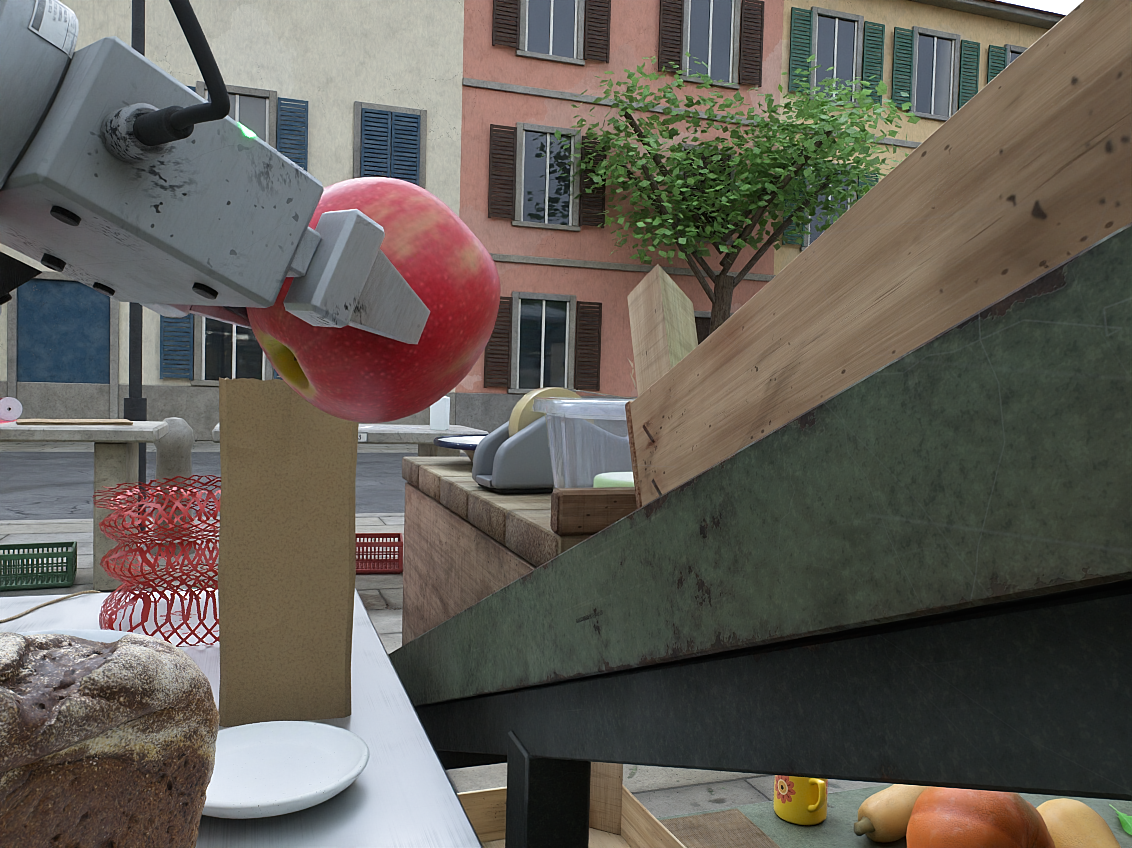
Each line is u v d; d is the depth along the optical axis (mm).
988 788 172
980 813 1123
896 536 174
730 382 308
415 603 789
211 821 406
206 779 357
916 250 222
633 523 294
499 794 1104
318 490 529
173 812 344
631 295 400
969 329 157
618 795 1127
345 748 465
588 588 332
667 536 270
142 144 184
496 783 2365
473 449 725
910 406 171
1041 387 143
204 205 205
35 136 193
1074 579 137
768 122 16135
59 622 723
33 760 288
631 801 1098
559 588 363
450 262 271
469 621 510
